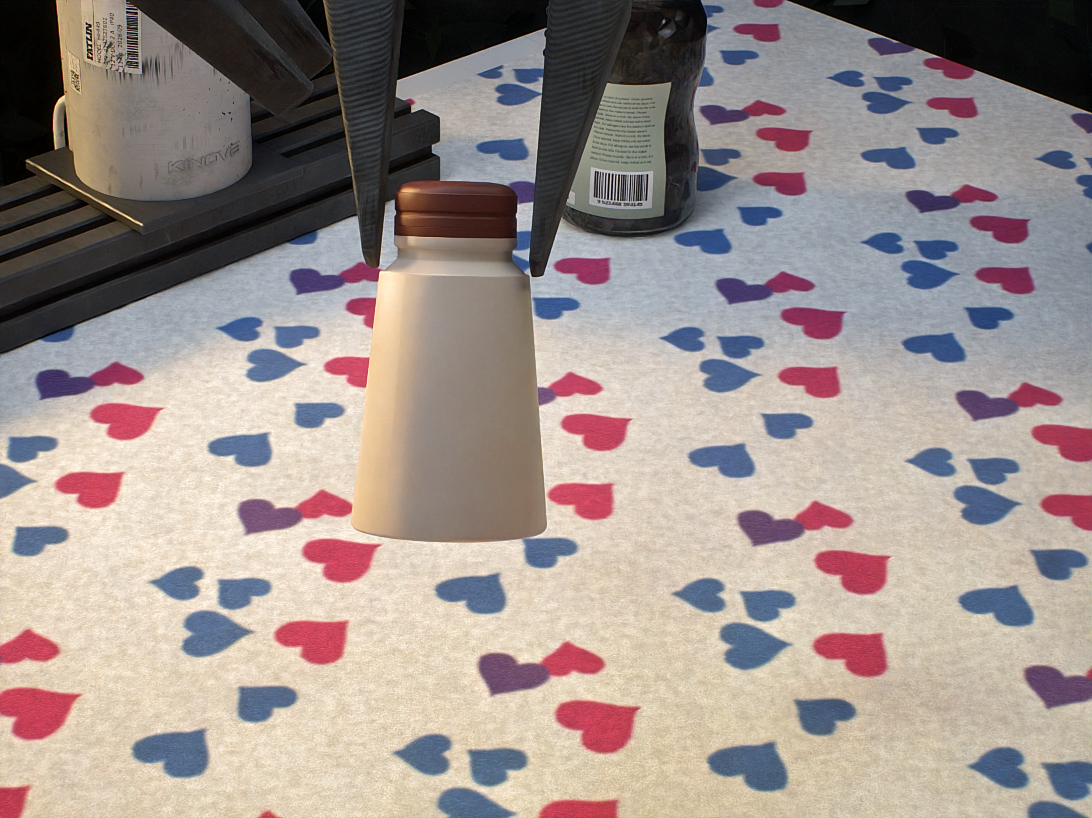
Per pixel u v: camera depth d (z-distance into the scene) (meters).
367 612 1.039
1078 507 1.118
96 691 0.990
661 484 1.128
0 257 1.225
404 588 1.054
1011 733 0.977
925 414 1.186
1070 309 1.278
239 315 1.257
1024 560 1.081
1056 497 1.125
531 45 1.573
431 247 0.761
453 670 1.006
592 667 1.009
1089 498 1.125
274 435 1.159
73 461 1.136
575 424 1.172
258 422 1.168
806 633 1.032
